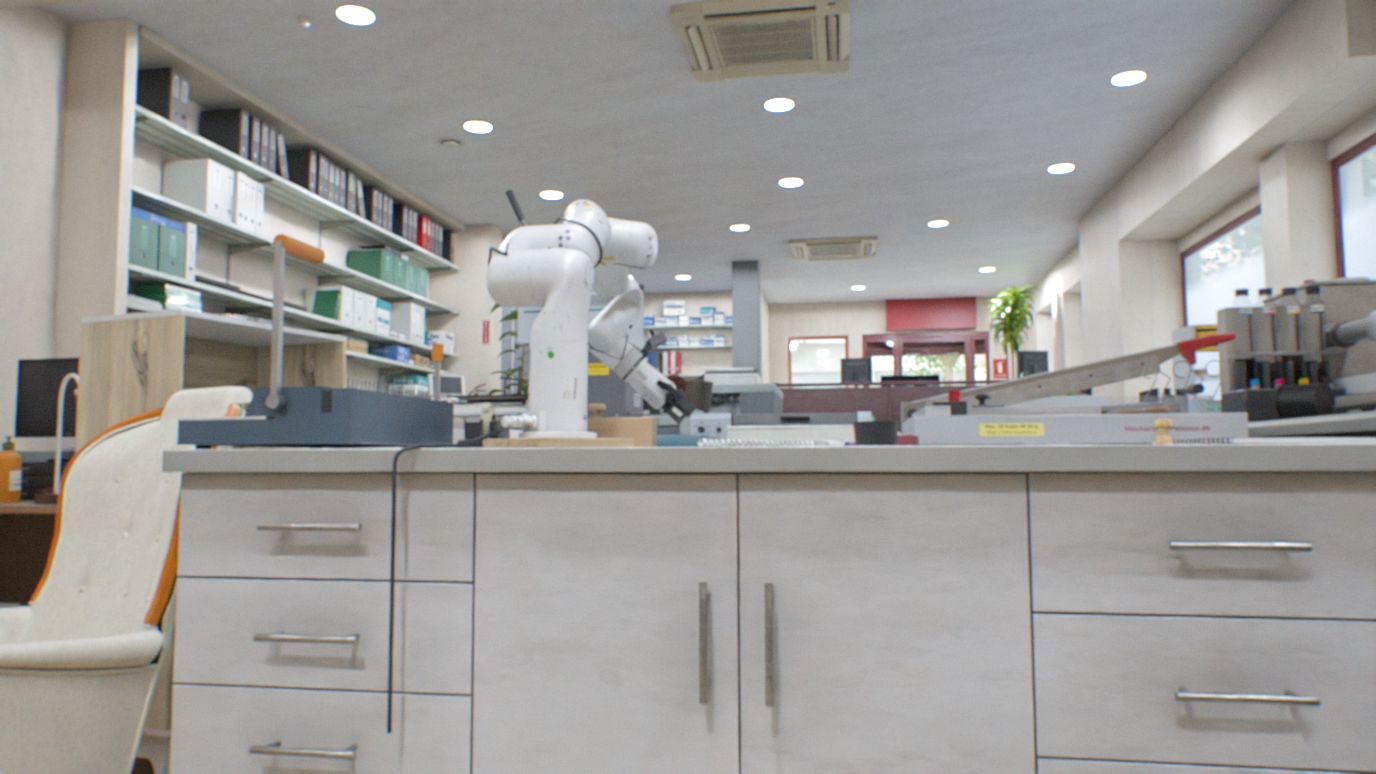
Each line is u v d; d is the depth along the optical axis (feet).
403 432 5.451
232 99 20.345
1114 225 27.565
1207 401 13.617
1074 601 4.254
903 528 4.404
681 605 4.553
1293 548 3.990
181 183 19.328
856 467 4.364
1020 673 4.270
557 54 18.600
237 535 4.977
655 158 25.019
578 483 4.685
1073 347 37.515
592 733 4.579
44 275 16.573
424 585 4.781
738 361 37.596
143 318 8.765
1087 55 18.715
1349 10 14.855
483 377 31.461
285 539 4.929
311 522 4.911
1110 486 4.265
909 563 4.388
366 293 27.818
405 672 4.763
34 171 16.402
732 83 20.055
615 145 23.978
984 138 23.534
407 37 17.835
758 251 36.193
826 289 44.291
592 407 5.785
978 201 29.273
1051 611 4.269
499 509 4.744
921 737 4.322
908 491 4.413
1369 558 4.066
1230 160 19.881
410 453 4.740
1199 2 16.556
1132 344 26.940
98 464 7.474
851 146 24.106
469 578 4.743
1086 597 4.247
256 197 20.888
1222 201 23.044
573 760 4.585
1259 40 17.920
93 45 17.083
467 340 31.655
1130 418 5.472
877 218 31.299
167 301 18.055
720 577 4.531
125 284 16.856
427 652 4.752
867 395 32.305
